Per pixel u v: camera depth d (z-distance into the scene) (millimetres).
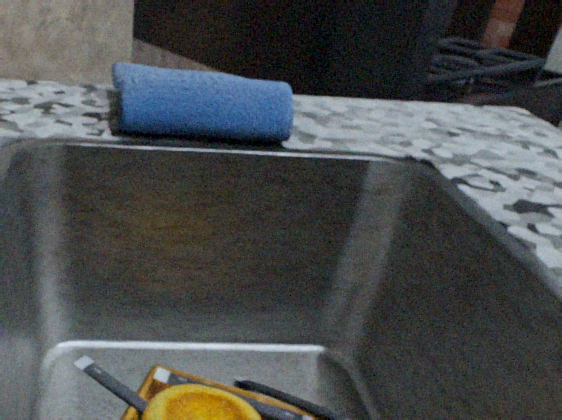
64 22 1906
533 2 3912
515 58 1217
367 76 882
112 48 1960
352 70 898
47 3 1871
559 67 4530
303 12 935
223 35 1084
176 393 362
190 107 406
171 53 1211
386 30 837
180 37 1176
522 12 3977
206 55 1134
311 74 959
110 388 412
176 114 407
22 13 1884
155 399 359
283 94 411
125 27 1924
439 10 801
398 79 845
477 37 3340
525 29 3996
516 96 1044
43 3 1870
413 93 867
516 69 1132
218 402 362
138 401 402
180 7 1149
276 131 414
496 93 1015
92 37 1936
